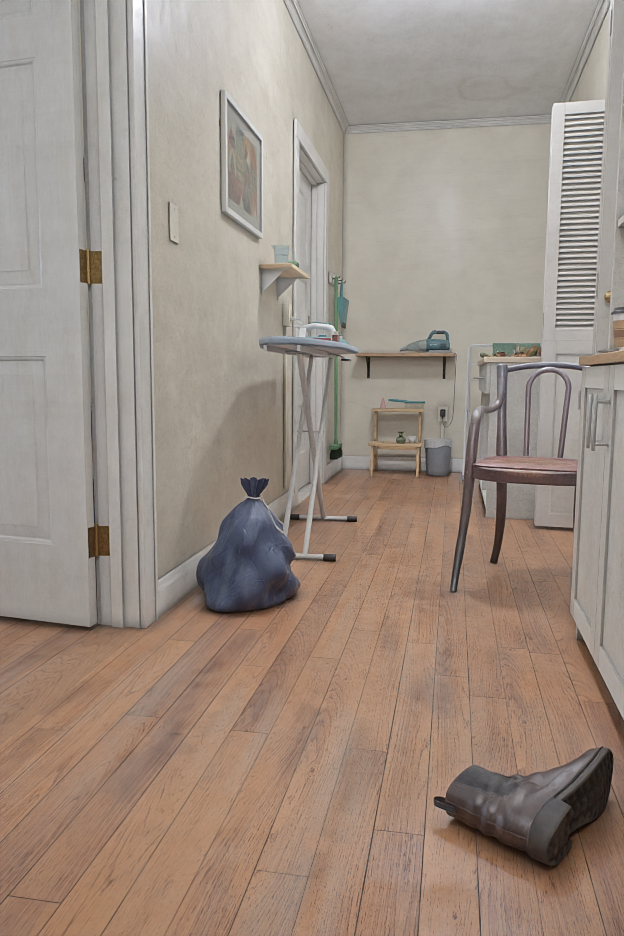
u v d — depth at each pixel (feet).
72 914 3.367
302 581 8.864
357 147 18.669
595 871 3.687
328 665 6.292
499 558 10.063
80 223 6.675
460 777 4.103
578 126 11.256
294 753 4.819
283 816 4.129
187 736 5.036
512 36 13.632
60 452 6.963
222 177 9.194
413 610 7.792
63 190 6.638
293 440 13.727
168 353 7.693
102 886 3.553
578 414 11.690
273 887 3.555
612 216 7.118
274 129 11.772
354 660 6.407
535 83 15.799
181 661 6.356
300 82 13.560
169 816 4.121
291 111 12.916
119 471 6.976
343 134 18.654
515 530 11.918
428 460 18.449
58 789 4.381
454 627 7.271
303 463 16.236
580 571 6.633
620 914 3.392
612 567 5.342
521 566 9.644
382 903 3.452
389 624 7.346
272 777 4.529
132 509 7.024
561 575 9.218
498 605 7.984
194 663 6.314
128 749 4.855
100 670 6.150
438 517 12.977
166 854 3.794
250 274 10.653
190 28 8.037
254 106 10.601
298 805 4.236
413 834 3.975
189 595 8.266
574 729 5.177
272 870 3.677
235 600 7.604
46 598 7.202
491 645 6.790
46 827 4.013
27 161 6.731
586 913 3.397
